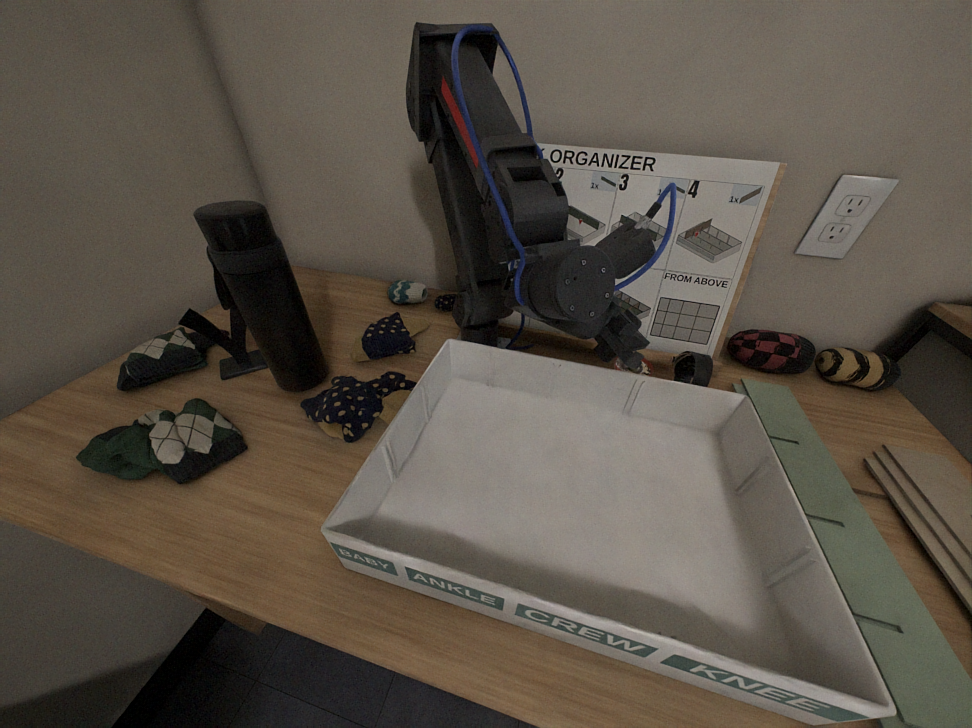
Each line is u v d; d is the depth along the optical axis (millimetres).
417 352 563
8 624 484
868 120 437
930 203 470
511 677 255
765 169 469
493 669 258
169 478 368
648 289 544
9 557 472
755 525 342
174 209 581
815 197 498
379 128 594
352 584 298
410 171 625
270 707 742
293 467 385
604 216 529
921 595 310
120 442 358
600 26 448
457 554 317
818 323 604
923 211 477
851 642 226
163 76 533
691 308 538
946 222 478
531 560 315
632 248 320
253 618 807
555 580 303
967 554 325
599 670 260
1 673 486
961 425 651
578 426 446
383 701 756
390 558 255
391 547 319
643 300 550
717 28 423
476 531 334
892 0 377
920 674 254
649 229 520
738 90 451
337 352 554
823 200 498
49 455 384
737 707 247
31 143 421
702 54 440
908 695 244
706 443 433
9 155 407
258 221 348
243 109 635
